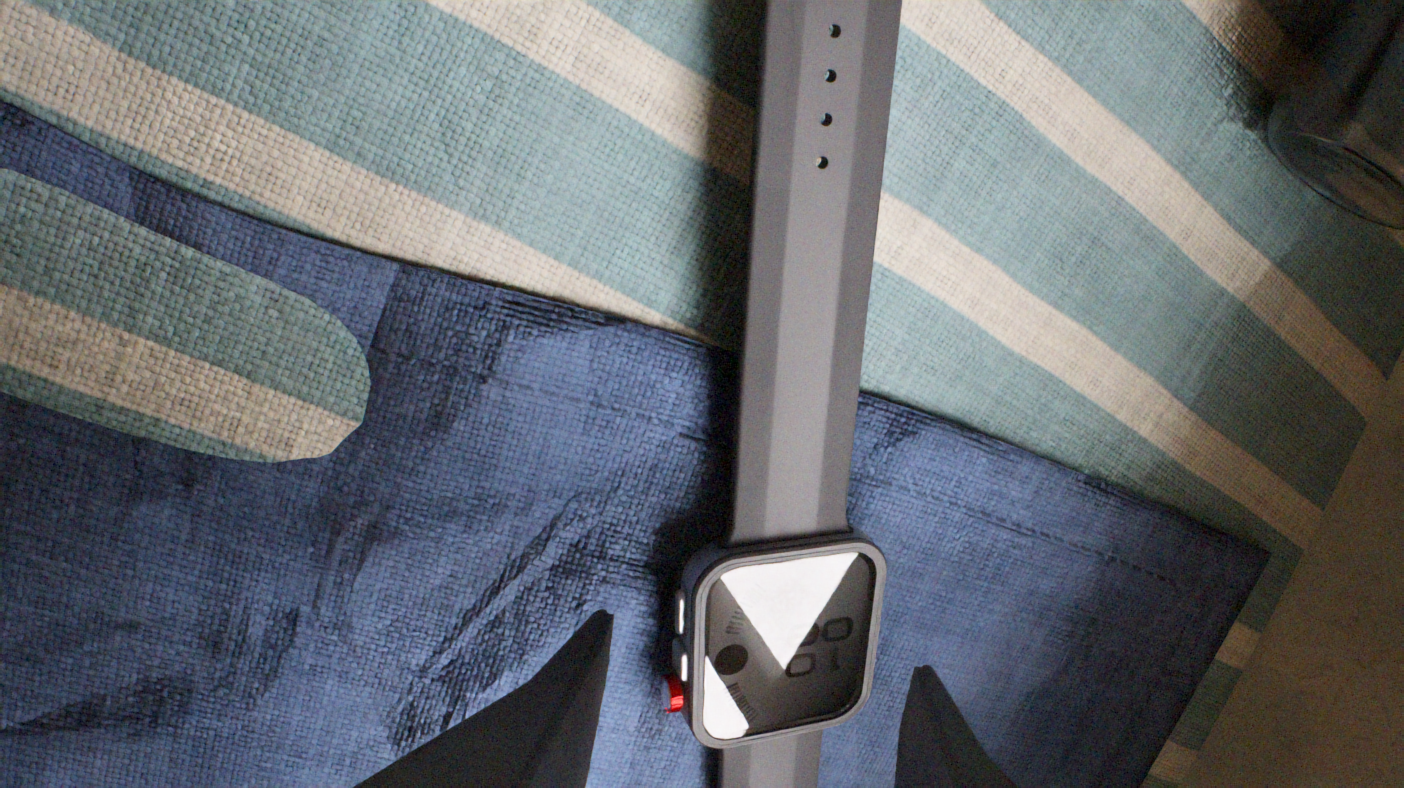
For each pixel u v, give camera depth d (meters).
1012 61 0.181
